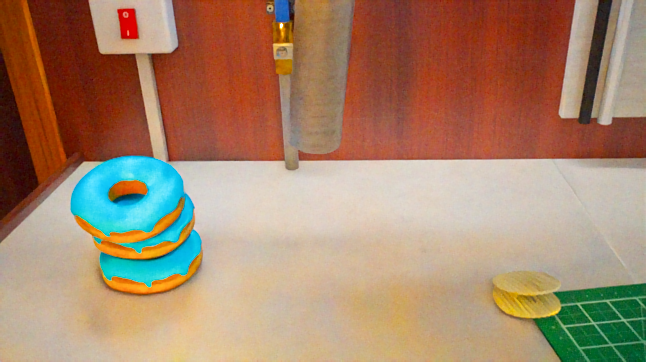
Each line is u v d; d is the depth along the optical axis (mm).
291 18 724
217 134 798
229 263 588
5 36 748
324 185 733
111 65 766
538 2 697
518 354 462
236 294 543
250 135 795
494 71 735
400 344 476
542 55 723
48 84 783
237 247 613
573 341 469
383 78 748
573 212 652
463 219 647
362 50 735
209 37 741
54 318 523
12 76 770
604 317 493
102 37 715
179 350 480
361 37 728
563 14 701
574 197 682
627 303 508
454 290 536
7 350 489
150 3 693
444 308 514
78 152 814
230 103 777
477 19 710
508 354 462
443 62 735
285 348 477
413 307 517
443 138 778
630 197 677
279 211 678
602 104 710
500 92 746
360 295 534
